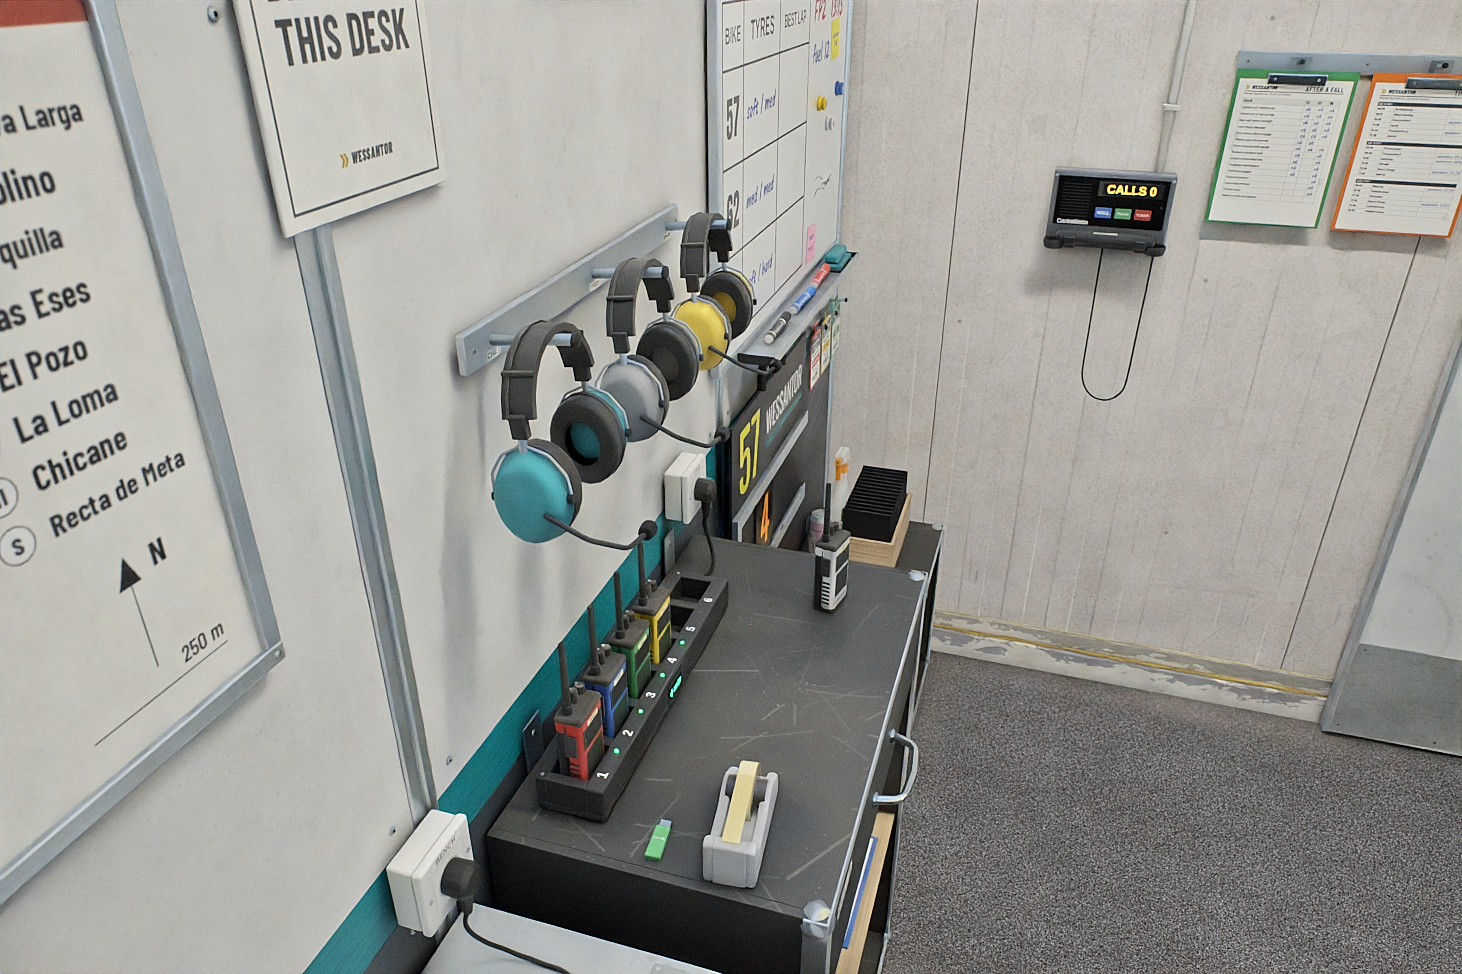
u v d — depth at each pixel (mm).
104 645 623
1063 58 2242
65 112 550
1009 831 2409
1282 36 2105
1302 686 2733
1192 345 2435
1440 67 2023
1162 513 2646
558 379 1181
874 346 2674
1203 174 2262
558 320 1159
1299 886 2276
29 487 562
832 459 2864
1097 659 2863
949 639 2982
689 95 1444
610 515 1392
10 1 515
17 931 610
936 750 2647
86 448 592
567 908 1177
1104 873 2303
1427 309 2251
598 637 1416
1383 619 2522
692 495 1577
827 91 2140
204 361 657
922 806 2476
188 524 672
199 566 686
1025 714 2772
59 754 605
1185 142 2245
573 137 1130
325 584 833
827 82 2129
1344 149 2162
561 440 1079
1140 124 2254
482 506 1057
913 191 2464
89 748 624
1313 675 2721
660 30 1314
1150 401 2523
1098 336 2489
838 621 1525
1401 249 2215
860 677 1410
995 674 2921
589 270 1183
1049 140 2324
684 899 1107
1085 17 2195
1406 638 2527
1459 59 2027
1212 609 2724
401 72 817
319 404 794
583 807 1167
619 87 1223
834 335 2516
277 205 713
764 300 1910
